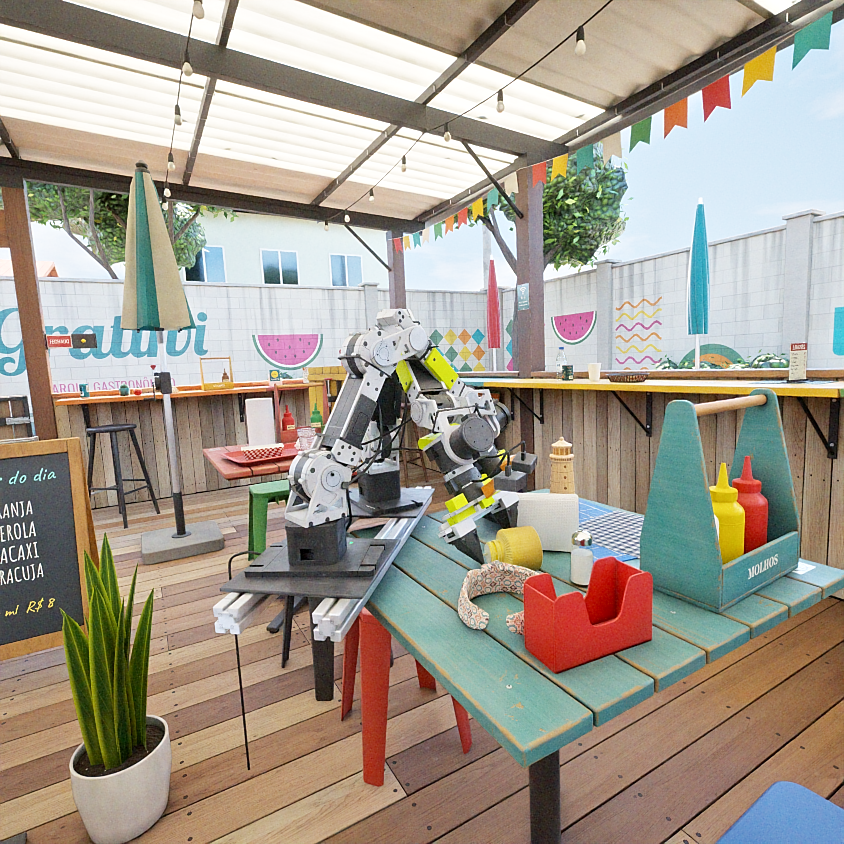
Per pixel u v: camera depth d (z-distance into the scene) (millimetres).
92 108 3278
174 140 3778
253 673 1845
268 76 2669
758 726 1472
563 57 2830
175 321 2988
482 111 3386
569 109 3354
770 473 852
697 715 1527
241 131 3594
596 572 678
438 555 965
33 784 1387
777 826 676
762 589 769
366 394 849
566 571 866
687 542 731
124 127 3519
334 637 677
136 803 1188
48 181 3936
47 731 1593
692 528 722
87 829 1190
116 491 4312
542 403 3625
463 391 1001
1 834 1238
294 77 2735
